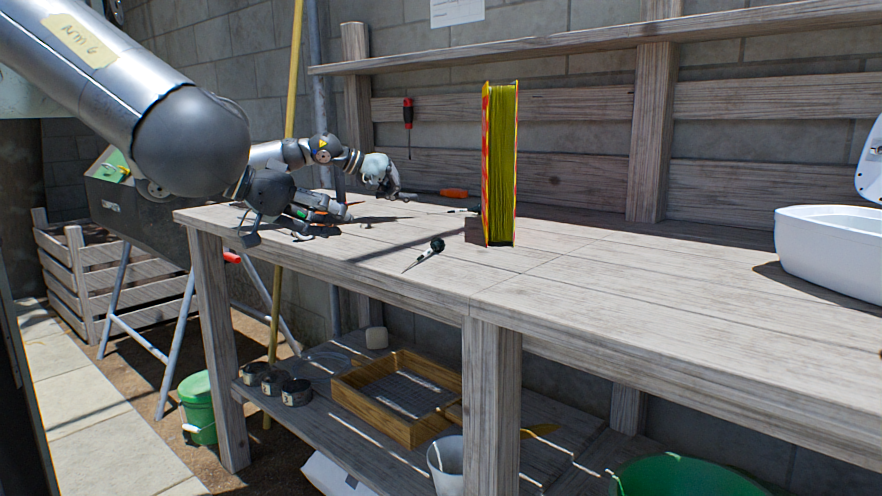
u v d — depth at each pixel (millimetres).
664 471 1017
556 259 898
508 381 782
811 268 720
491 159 970
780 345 558
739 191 1082
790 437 564
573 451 1208
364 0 1769
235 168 455
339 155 1159
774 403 485
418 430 1230
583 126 1314
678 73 1136
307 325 2485
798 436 559
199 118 422
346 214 819
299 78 2124
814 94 952
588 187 1316
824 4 777
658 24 943
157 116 416
